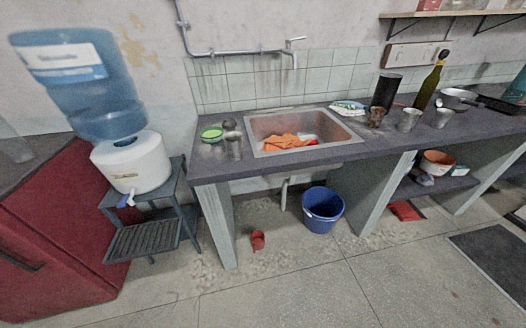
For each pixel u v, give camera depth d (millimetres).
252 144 783
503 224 1351
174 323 953
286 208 1517
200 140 826
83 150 934
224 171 651
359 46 1032
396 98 1188
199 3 786
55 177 773
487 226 1344
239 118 1003
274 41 929
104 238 985
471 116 952
